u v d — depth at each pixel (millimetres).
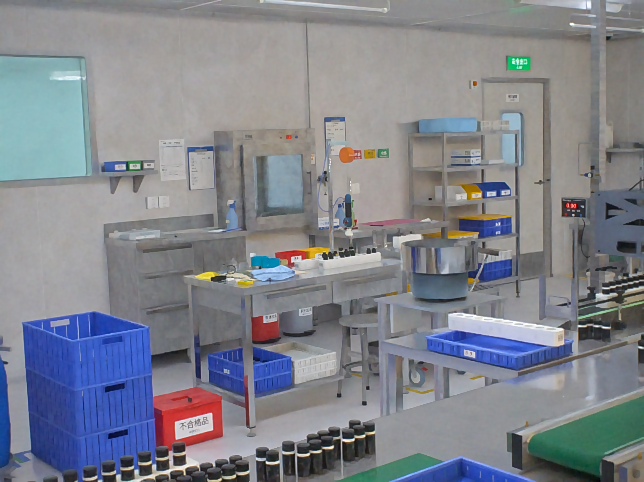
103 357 4260
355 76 7787
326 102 7610
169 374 6172
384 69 7989
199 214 6915
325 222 7481
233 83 7024
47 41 6086
